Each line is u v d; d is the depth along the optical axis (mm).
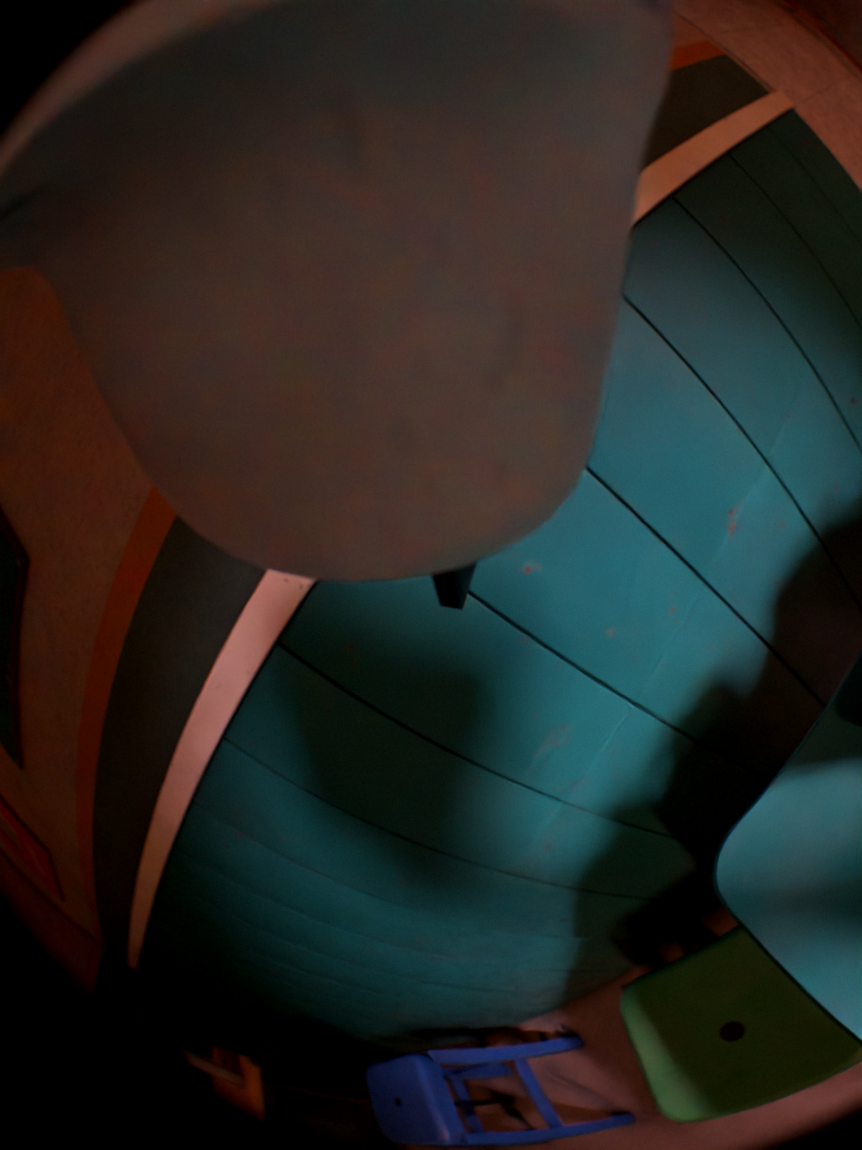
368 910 377
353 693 344
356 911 373
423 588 350
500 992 486
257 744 320
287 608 311
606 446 377
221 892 311
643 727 436
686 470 403
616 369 370
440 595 71
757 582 451
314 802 343
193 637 301
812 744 202
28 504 210
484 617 368
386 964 401
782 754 528
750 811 201
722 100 369
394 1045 472
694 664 441
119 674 272
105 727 263
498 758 392
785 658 488
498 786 397
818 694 528
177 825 284
